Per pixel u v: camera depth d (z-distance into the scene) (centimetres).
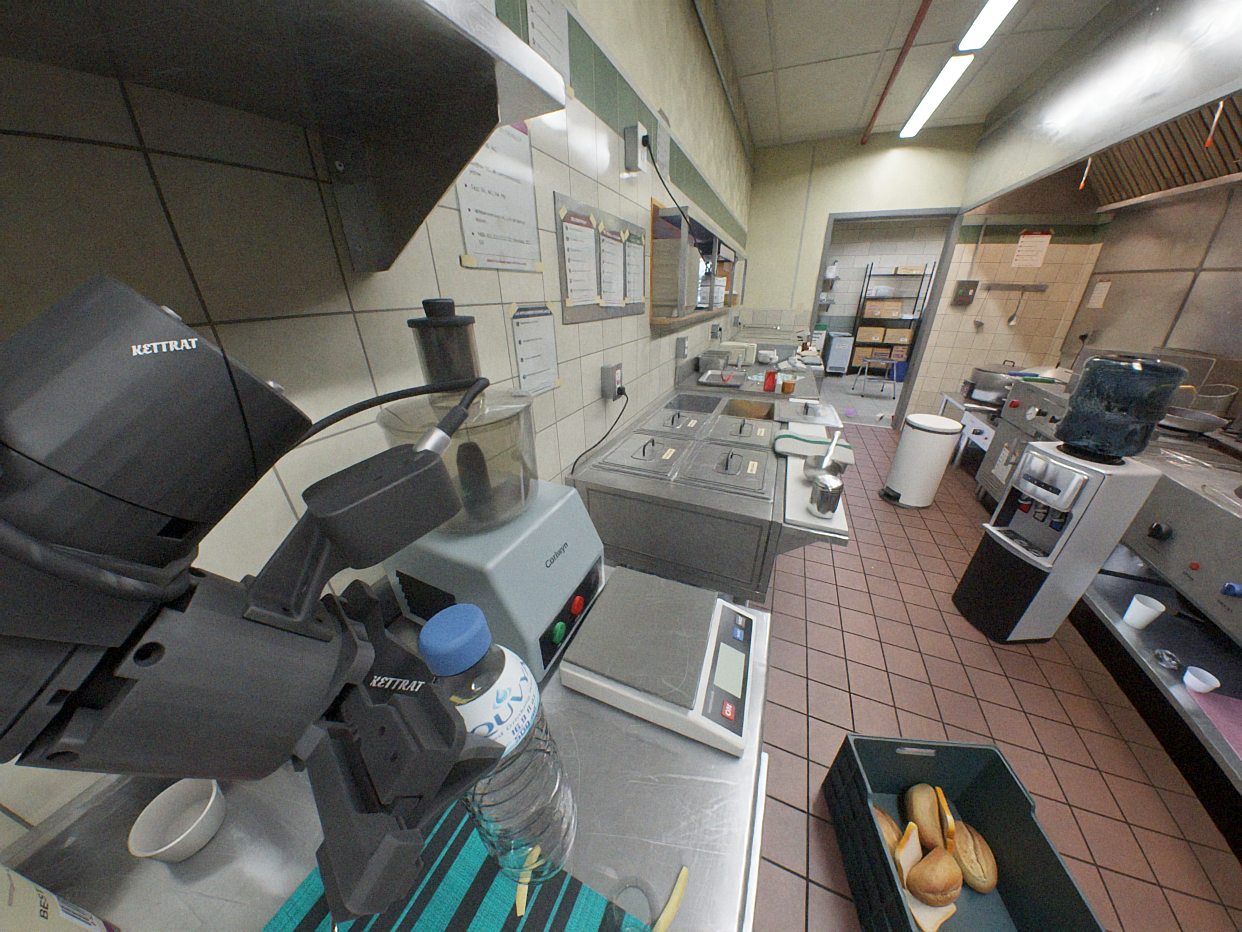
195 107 30.0
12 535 6.1
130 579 7.9
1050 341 300.2
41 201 23.5
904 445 238.1
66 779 28.6
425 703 12.8
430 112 35.5
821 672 138.4
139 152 27.6
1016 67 192.5
